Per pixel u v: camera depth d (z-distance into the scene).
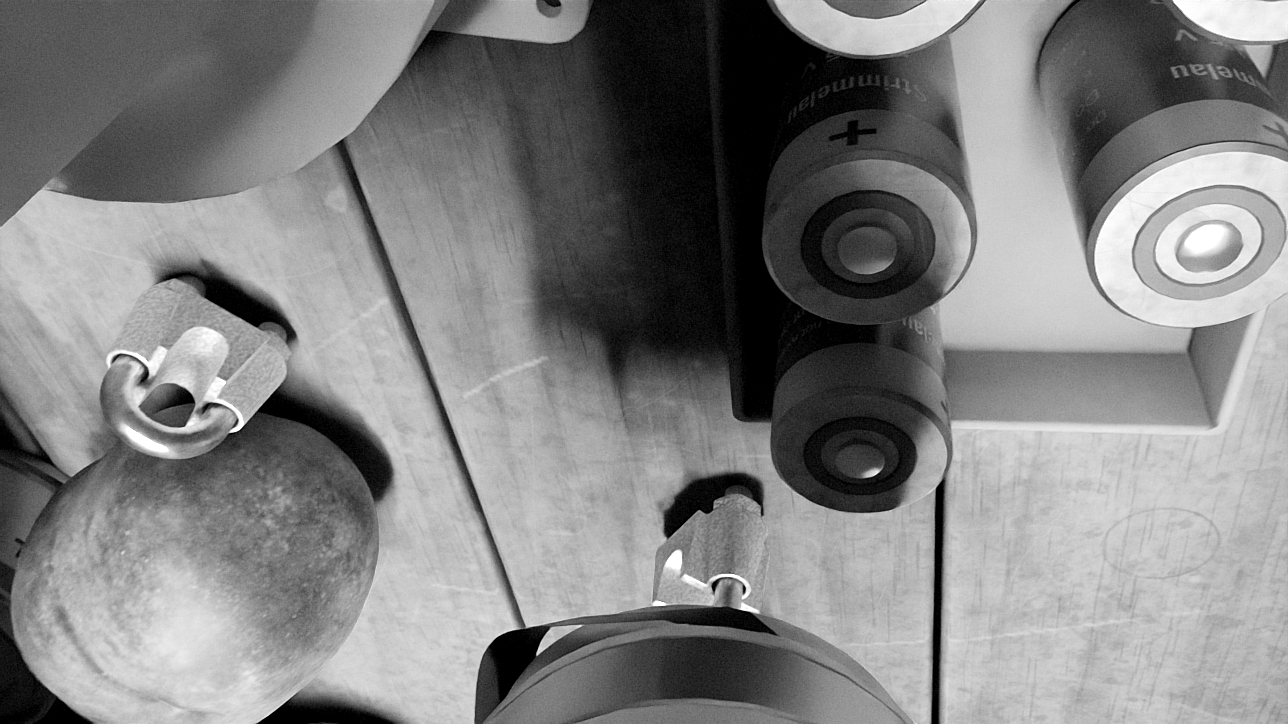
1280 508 0.279
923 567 0.314
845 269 0.172
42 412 0.324
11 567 0.319
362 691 0.405
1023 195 0.227
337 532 0.279
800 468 0.203
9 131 0.093
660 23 0.217
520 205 0.251
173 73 0.147
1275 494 0.276
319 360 0.293
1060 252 0.235
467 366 0.287
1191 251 0.159
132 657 0.258
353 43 0.145
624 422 0.293
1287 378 0.252
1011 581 0.313
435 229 0.259
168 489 0.259
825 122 0.168
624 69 0.224
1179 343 0.246
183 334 0.257
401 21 0.142
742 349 0.236
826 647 0.186
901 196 0.161
